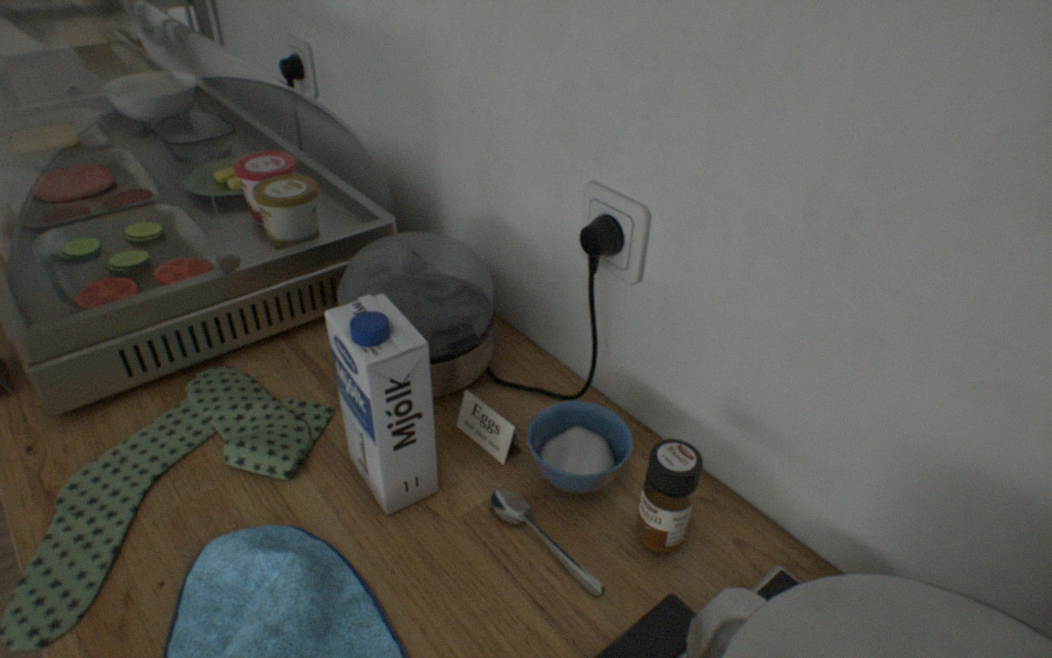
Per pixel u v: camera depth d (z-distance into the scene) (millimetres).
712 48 517
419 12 799
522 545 615
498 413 752
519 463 694
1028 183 390
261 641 499
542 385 791
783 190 513
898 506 535
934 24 398
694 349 647
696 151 563
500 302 893
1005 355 433
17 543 604
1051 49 360
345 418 647
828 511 592
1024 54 370
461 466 688
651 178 612
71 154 1040
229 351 827
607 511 648
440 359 716
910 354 482
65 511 626
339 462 689
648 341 694
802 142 488
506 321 893
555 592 578
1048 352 414
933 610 365
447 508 646
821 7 444
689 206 589
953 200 424
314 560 566
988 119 394
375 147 1012
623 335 722
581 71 631
